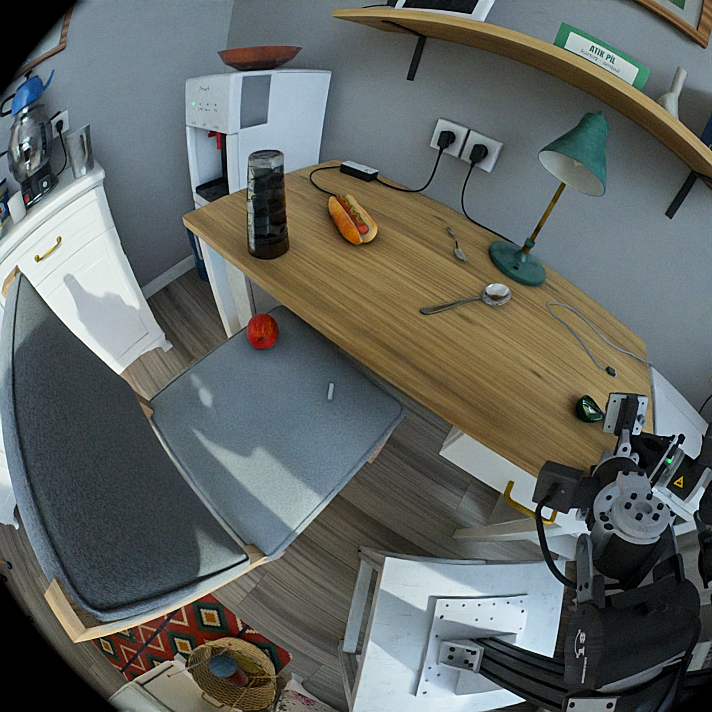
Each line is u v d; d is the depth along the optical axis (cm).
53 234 33.8
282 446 51.9
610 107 36.0
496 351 43.6
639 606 7.7
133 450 24.0
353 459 54.2
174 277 125.4
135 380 89.0
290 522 43.2
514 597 40.3
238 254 43.5
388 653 30.7
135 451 24.4
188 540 20.5
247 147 55.8
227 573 22.3
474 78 47.8
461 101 53.4
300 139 68.5
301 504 45.7
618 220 50.8
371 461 96.3
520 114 48.8
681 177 34.6
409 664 29.4
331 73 61.7
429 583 41.7
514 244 65.0
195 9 35.8
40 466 6.8
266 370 60.5
